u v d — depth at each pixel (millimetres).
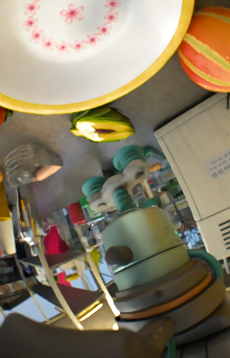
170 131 352
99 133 227
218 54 87
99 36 111
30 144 230
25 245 2185
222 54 85
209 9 63
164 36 102
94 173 526
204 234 281
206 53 94
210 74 113
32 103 120
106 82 147
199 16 73
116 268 67
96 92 150
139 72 140
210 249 265
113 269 70
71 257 588
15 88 100
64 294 603
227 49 78
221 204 269
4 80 86
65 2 61
